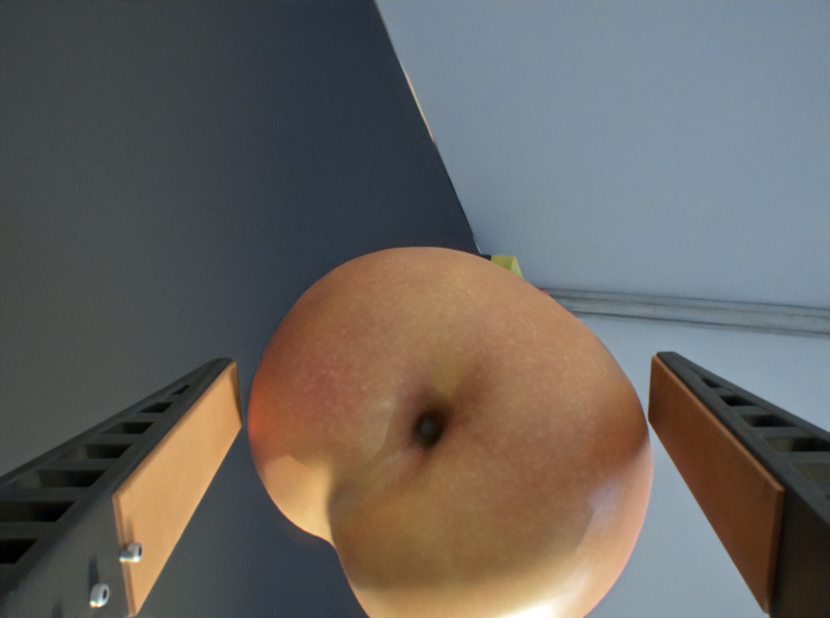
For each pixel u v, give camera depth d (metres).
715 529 0.119
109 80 0.282
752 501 0.105
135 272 0.302
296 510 0.151
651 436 0.654
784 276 0.618
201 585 0.358
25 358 0.258
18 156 0.250
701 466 0.125
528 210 0.632
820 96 0.448
